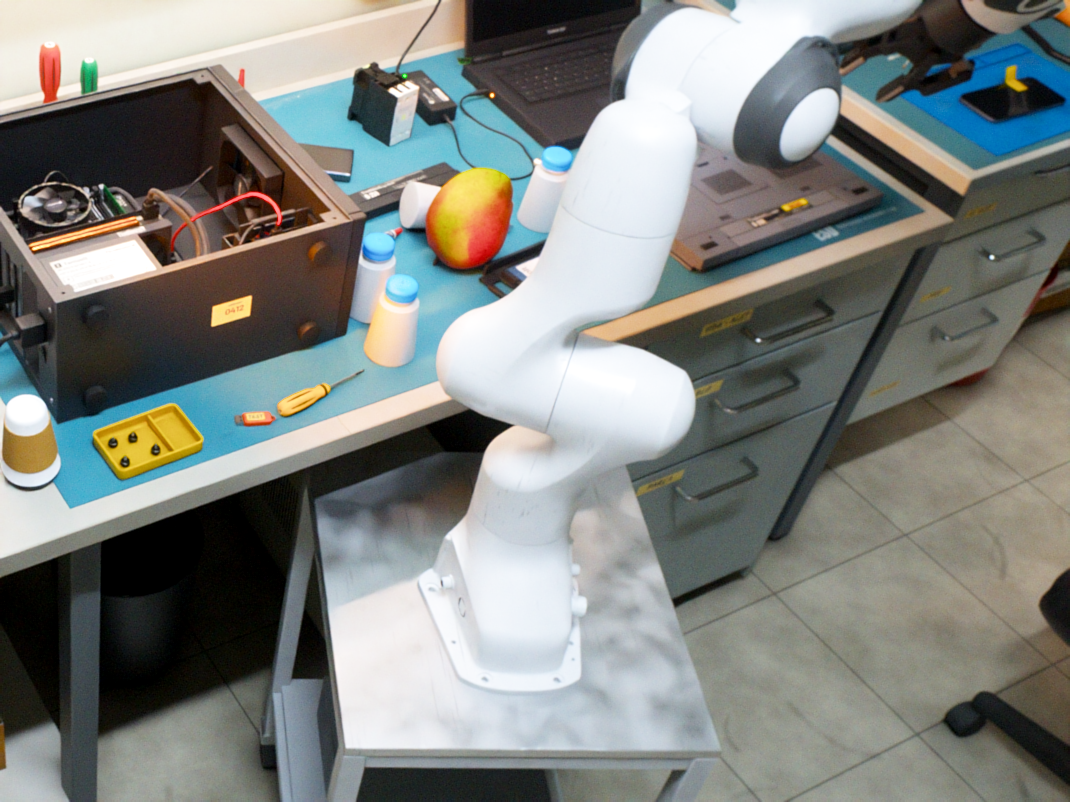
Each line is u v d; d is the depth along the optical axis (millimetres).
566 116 2146
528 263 1910
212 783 2328
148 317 1640
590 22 2304
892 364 2508
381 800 1953
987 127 2176
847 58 1724
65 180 1933
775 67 1266
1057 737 2323
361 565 1739
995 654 2553
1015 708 2473
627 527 1794
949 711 2422
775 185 2024
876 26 1338
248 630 2546
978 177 2091
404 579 1726
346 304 1778
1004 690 2499
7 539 1570
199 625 2551
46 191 1887
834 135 2368
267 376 1762
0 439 1677
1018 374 3080
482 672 1622
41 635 2526
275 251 1659
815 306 2075
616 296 1369
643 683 1629
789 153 1284
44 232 1835
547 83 2207
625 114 1313
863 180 2039
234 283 1665
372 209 1981
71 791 2046
